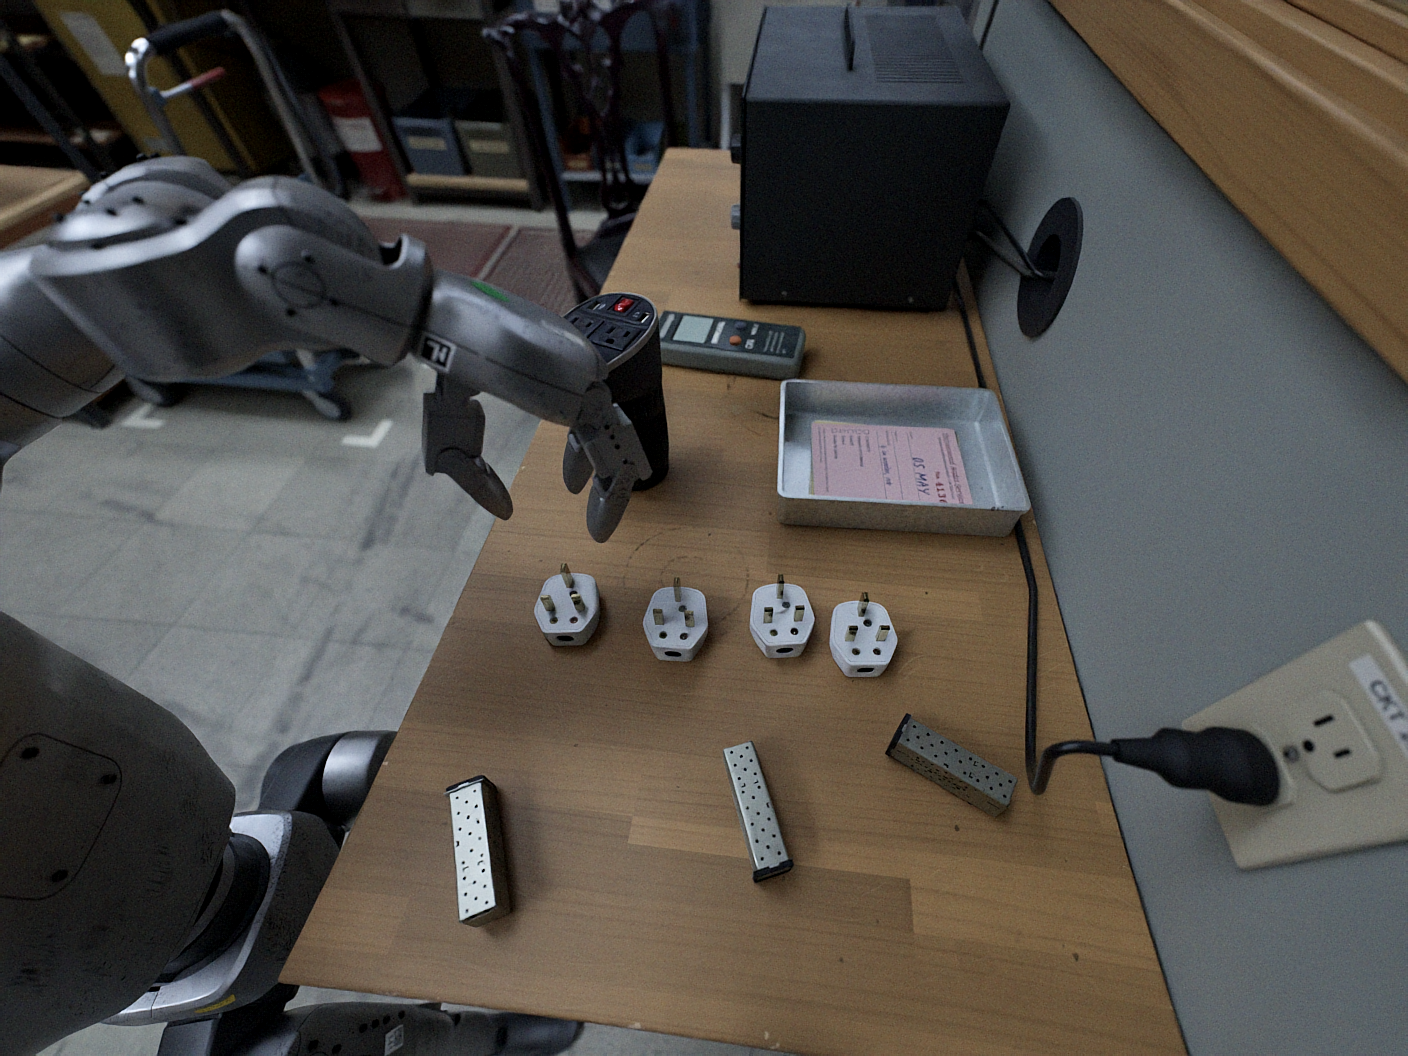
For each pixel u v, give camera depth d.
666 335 0.632
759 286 0.695
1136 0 0.414
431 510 1.709
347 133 2.758
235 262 0.214
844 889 0.340
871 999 0.310
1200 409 0.328
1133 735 0.360
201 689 1.375
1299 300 0.274
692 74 2.406
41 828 0.295
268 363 1.811
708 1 2.544
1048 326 0.525
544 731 0.399
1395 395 0.229
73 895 0.311
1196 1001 0.300
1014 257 0.623
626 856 0.352
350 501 1.732
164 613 1.502
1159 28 0.383
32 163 3.187
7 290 0.281
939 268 0.656
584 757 0.388
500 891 0.325
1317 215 0.254
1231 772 0.255
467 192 2.864
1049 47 0.587
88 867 0.318
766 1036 0.301
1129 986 0.314
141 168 0.253
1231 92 0.313
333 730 1.312
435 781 0.379
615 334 0.412
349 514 1.701
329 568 1.584
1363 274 0.232
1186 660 0.321
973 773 0.352
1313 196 0.257
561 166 2.752
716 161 1.002
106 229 0.200
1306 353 0.267
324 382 1.784
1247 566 0.287
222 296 0.217
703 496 0.529
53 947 0.304
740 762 0.356
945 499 0.511
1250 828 0.267
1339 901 0.234
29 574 1.579
